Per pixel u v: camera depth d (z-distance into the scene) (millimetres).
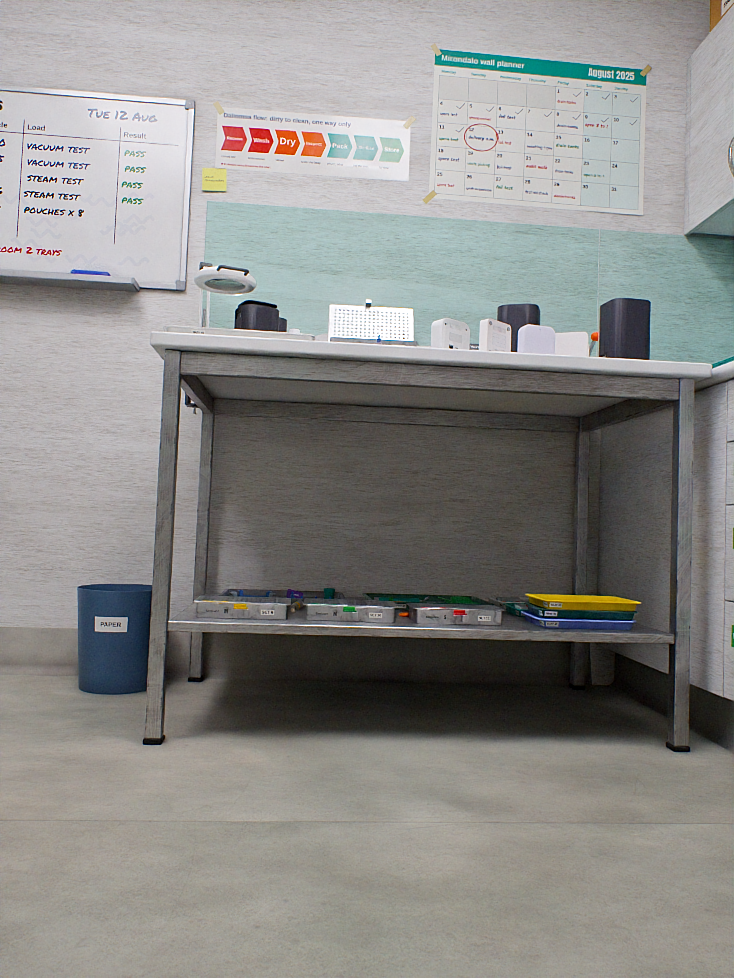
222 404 2323
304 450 2411
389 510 2425
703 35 2595
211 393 2246
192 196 2418
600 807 1359
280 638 2374
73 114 2388
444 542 2435
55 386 2354
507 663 2432
